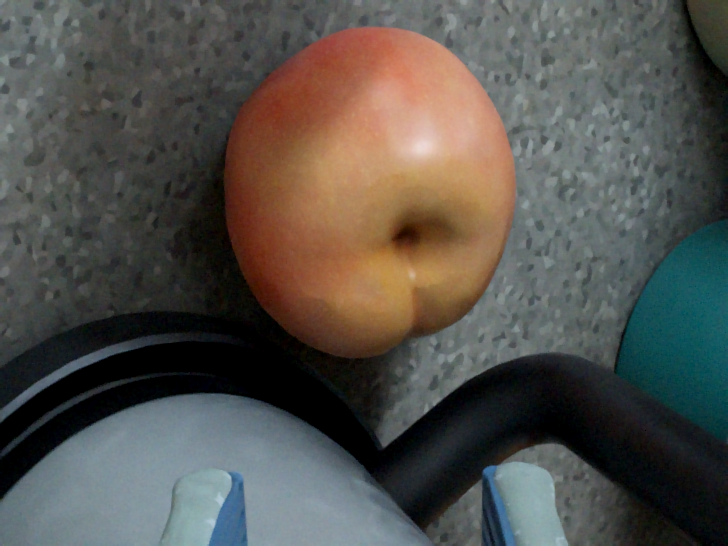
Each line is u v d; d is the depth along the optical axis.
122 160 0.435
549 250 0.521
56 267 0.431
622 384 0.407
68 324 0.437
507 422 0.430
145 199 0.441
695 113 0.543
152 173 0.440
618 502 0.564
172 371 0.441
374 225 0.397
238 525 0.293
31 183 0.422
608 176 0.528
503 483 0.287
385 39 0.415
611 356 0.546
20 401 0.410
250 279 0.422
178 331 0.432
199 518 0.281
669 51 0.530
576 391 0.412
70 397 0.424
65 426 0.413
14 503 0.397
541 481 0.288
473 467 0.434
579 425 0.407
